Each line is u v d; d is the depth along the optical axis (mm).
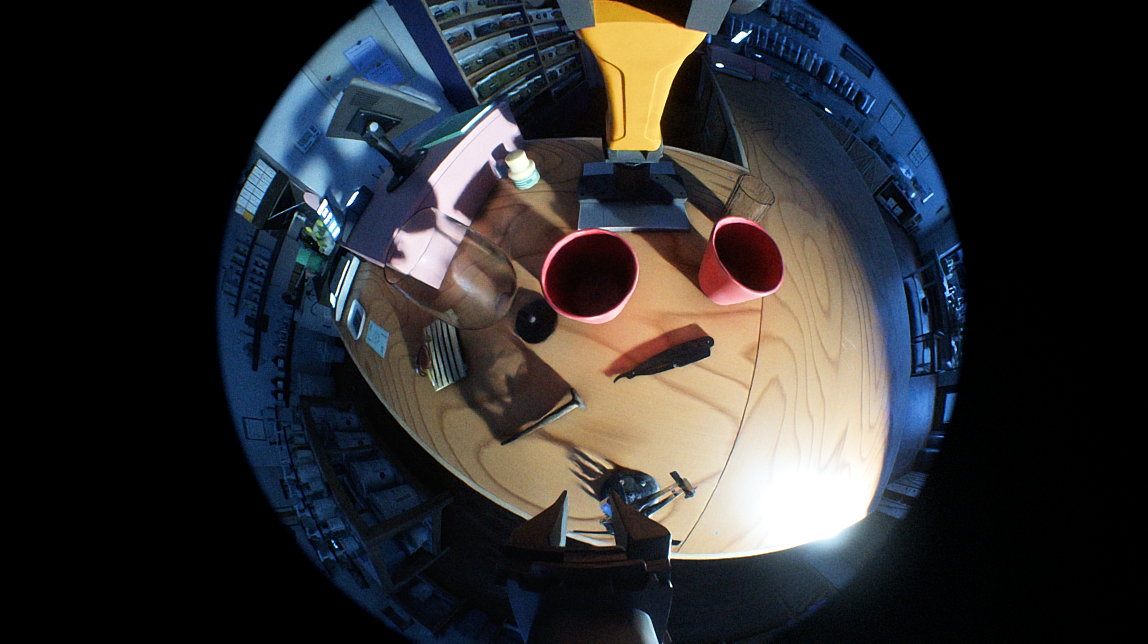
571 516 222
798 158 339
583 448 254
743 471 203
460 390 301
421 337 343
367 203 334
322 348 1385
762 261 222
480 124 296
